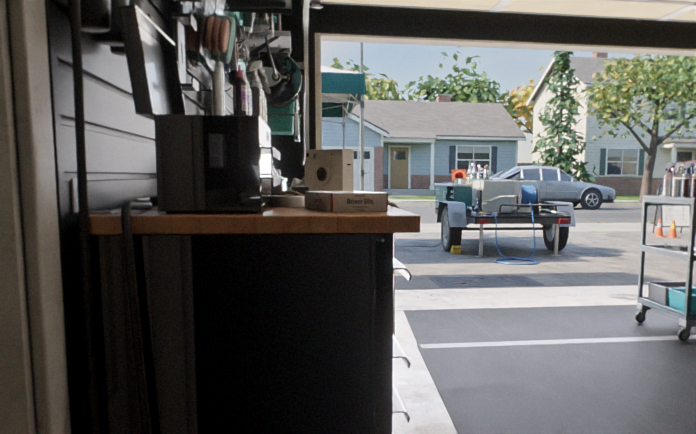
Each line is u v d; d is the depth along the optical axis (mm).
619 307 5176
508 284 6242
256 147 952
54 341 852
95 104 1048
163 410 963
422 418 2776
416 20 5425
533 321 4646
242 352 971
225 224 929
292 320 976
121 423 956
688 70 15587
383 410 1017
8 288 791
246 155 951
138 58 912
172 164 938
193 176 944
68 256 910
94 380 916
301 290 973
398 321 4628
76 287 955
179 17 1203
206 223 925
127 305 935
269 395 985
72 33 861
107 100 1115
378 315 996
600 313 4941
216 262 947
